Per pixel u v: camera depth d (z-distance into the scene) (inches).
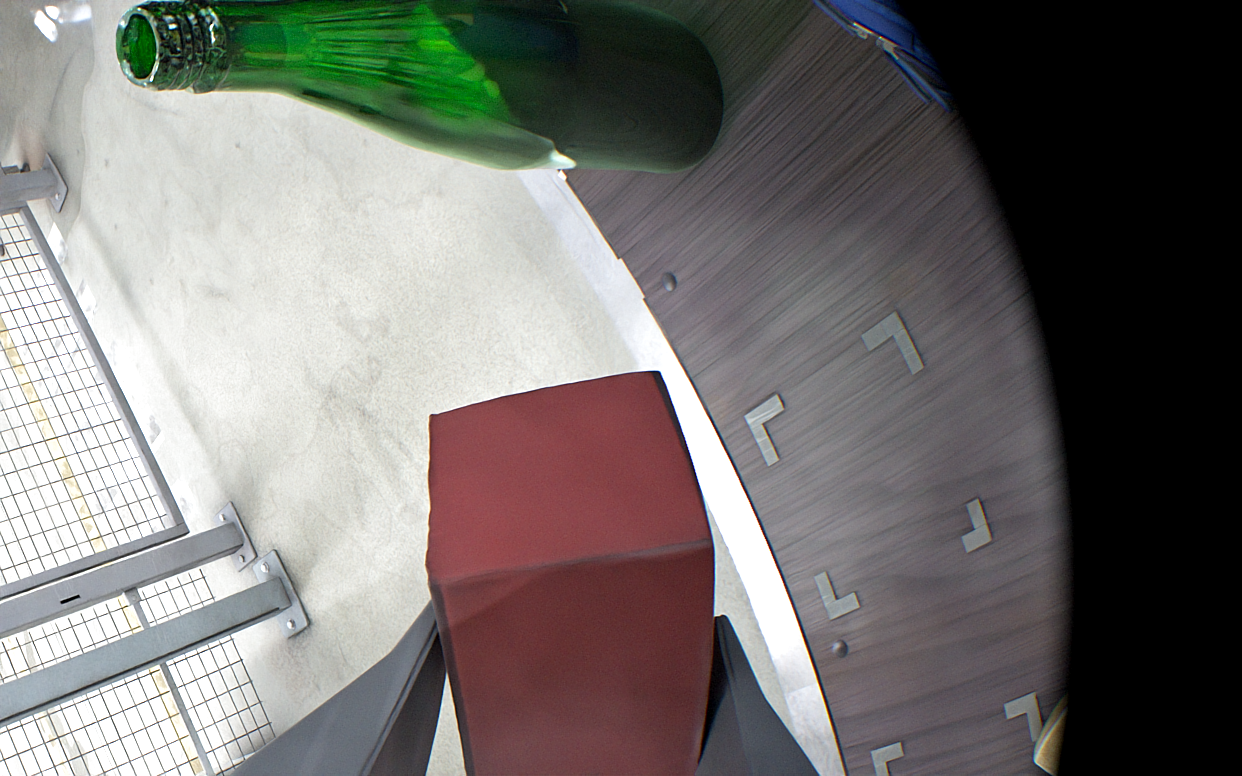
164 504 81.11
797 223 11.32
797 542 13.47
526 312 45.04
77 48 77.20
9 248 106.95
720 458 36.02
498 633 5.42
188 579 92.80
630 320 38.67
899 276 9.61
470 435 6.25
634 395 5.58
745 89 11.11
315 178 56.78
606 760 5.81
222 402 77.03
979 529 9.22
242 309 69.91
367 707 5.60
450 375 52.31
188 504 88.05
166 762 112.42
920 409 10.01
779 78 10.31
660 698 5.27
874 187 9.42
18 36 86.36
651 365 38.38
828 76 9.31
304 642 76.92
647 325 37.77
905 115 8.15
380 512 62.82
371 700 5.66
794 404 12.74
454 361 51.59
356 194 53.91
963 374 8.89
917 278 9.25
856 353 11.05
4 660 165.65
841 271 10.78
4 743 185.85
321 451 66.89
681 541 4.52
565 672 5.42
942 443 9.71
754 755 4.23
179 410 83.95
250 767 5.31
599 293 39.91
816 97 9.76
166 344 82.16
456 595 5.34
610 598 4.91
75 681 69.27
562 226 40.47
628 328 38.97
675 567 4.59
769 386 13.18
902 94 8.01
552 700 5.62
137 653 71.24
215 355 75.60
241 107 60.58
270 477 74.15
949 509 9.85
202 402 79.92
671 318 14.91
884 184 9.20
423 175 48.10
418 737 6.18
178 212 73.00
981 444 8.87
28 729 165.67
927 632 10.76
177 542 78.90
